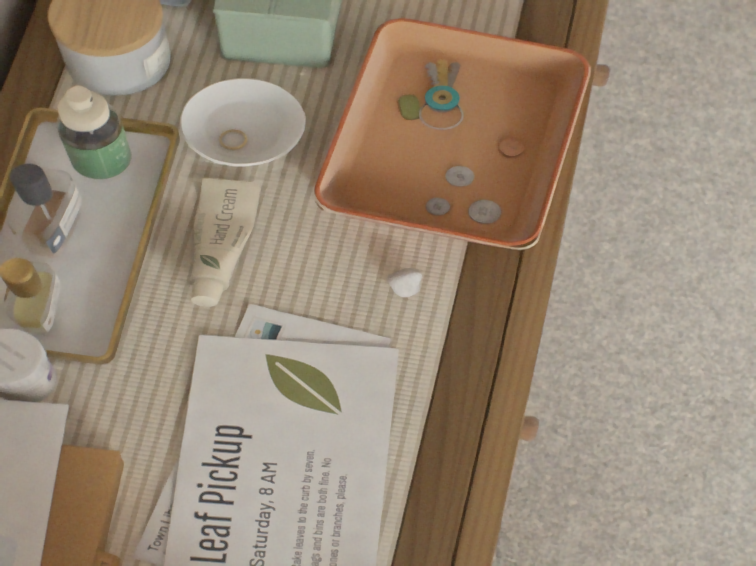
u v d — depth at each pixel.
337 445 1.117
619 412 1.930
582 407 1.931
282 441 1.117
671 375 1.951
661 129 2.094
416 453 1.121
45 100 1.230
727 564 1.854
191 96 1.235
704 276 2.008
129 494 1.103
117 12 1.162
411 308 1.166
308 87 1.241
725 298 1.996
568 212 2.040
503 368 1.148
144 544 1.086
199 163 1.211
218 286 1.143
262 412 1.126
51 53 1.248
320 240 1.187
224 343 1.147
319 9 1.165
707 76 2.130
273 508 1.097
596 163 2.070
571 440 1.914
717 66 2.137
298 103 1.211
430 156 1.213
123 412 1.127
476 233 1.187
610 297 1.992
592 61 1.257
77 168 1.176
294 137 1.203
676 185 2.060
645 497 1.886
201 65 1.247
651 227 2.034
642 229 2.033
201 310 1.161
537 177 1.206
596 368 1.953
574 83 1.230
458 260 1.183
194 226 1.181
